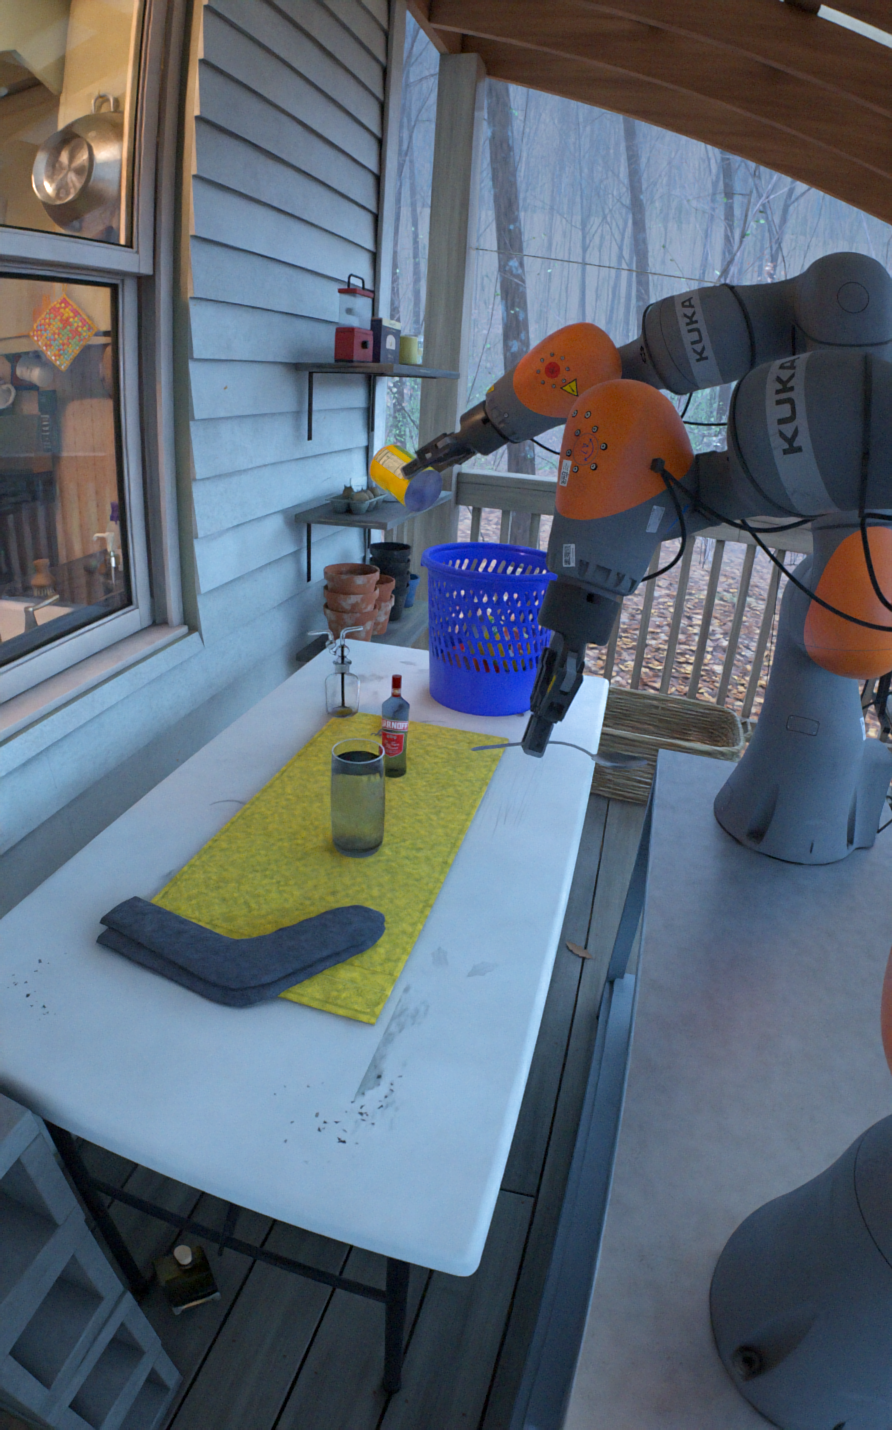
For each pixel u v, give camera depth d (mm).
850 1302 350
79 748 1165
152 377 1258
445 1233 489
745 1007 768
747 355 847
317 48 1322
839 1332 352
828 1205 400
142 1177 1185
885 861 1032
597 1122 1210
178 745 1467
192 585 1438
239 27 1042
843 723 985
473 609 1228
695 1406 392
